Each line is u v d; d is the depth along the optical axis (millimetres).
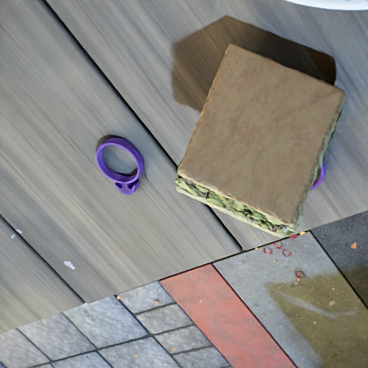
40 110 279
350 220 1218
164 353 1818
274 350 1591
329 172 239
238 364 1697
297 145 188
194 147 187
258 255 1386
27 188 320
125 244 319
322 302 1404
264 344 1592
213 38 221
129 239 315
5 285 393
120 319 1793
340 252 1284
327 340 1483
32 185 317
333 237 1264
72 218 322
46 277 369
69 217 323
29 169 310
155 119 256
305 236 1292
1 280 391
